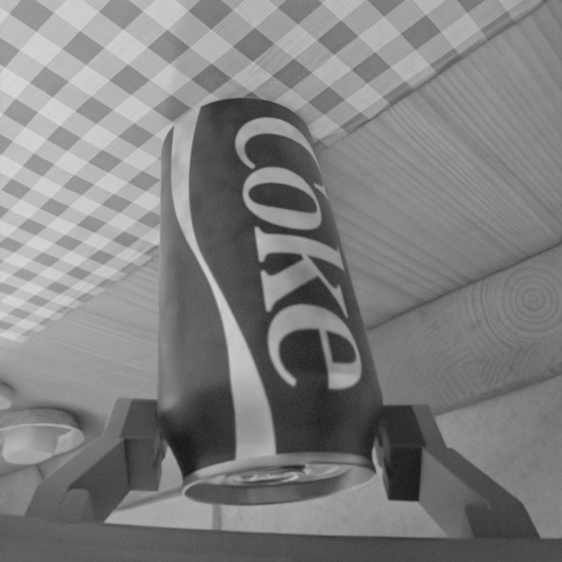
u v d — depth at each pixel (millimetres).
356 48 185
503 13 177
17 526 101
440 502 120
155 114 203
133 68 187
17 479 569
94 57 183
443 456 121
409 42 184
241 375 117
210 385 118
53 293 295
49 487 118
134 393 416
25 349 350
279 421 112
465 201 254
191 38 180
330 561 91
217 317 129
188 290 140
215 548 95
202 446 117
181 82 193
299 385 115
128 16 172
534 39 187
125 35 178
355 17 176
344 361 122
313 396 115
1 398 384
